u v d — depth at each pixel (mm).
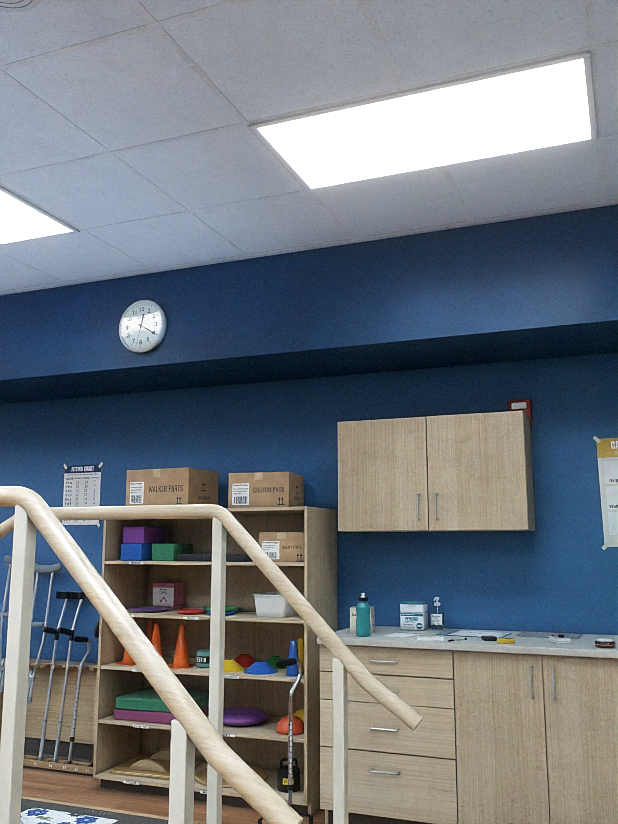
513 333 3776
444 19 2351
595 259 3628
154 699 4411
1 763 1469
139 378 4799
